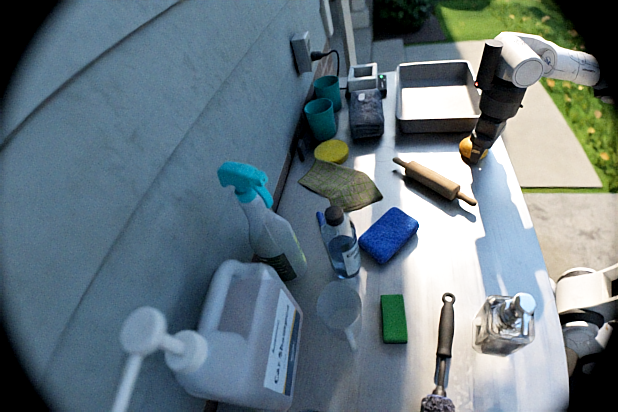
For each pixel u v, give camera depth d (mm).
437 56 2793
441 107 869
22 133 217
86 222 278
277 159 776
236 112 576
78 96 269
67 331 257
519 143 1812
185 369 274
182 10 414
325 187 756
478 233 580
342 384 466
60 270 249
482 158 705
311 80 1096
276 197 764
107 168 303
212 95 487
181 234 423
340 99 969
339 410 441
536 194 1550
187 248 433
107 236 300
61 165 254
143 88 350
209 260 496
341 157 795
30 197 226
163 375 382
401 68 988
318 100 873
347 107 990
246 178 384
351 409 438
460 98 878
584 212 1399
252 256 633
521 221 572
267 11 701
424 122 780
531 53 454
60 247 251
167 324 386
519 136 1852
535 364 407
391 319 493
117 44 310
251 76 638
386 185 722
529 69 465
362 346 498
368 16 3300
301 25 981
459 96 886
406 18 3109
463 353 450
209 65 480
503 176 655
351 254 514
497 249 548
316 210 723
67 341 256
